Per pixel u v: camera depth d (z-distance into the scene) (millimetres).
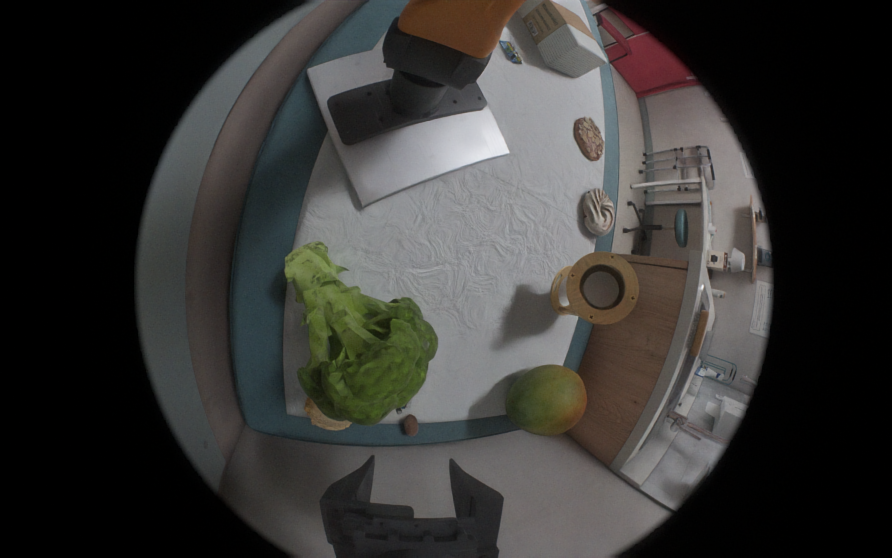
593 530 166
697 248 1231
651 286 368
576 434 442
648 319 363
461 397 325
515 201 305
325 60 168
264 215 188
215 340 185
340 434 259
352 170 210
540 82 290
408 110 201
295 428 231
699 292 282
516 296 332
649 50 806
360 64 180
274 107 188
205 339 162
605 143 377
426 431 313
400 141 223
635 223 1683
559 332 388
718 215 1000
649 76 1193
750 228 664
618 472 298
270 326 208
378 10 162
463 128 247
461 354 311
